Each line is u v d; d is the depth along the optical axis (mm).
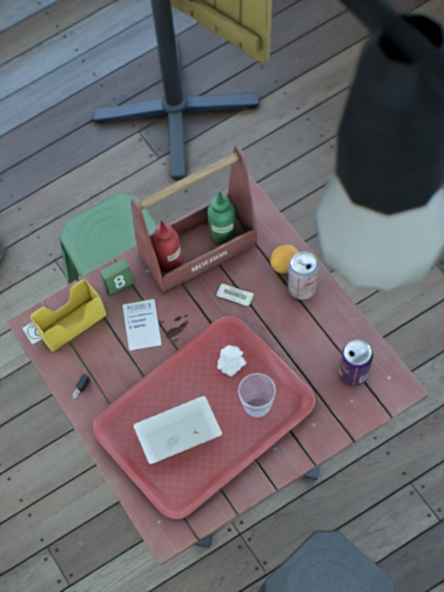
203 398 2055
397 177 253
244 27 2745
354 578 2206
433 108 232
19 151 3314
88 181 3233
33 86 3408
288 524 2726
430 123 236
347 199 285
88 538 2783
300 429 2048
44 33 3491
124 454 2068
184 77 3342
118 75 3380
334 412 2053
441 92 220
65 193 3227
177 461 2053
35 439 2916
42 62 3443
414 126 236
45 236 3175
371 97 233
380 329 2908
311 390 2053
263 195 2270
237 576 2690
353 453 2778
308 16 3372
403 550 2660
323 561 2228
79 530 2795
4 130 3354
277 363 2085
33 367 3005
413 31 225
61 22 3500
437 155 248
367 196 268
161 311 2192
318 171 3137
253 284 2188
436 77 220
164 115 3272
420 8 3325
